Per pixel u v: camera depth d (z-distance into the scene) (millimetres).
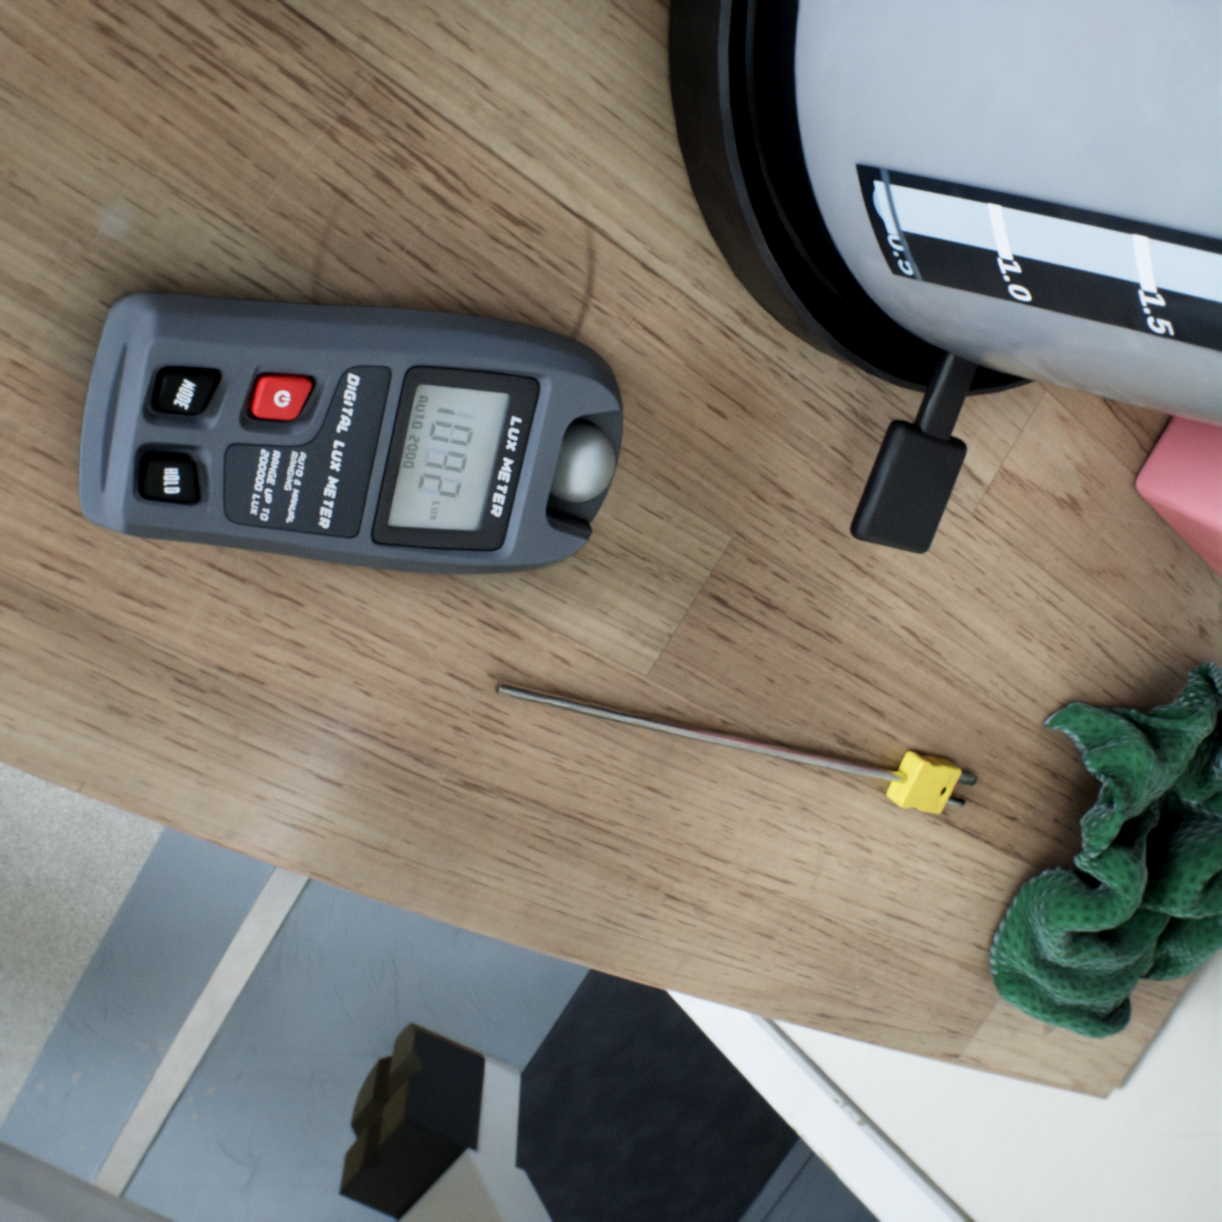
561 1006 1690
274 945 1451
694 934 423
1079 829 510
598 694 374
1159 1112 601
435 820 360
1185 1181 577
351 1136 1591
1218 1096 585
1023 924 495
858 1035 483
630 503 359
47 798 1269
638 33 318
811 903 445
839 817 438
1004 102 259
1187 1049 606
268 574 316
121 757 310
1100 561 464
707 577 380
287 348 275
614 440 334
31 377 274
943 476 354
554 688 366
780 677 405
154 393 267
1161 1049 615
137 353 262
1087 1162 613
